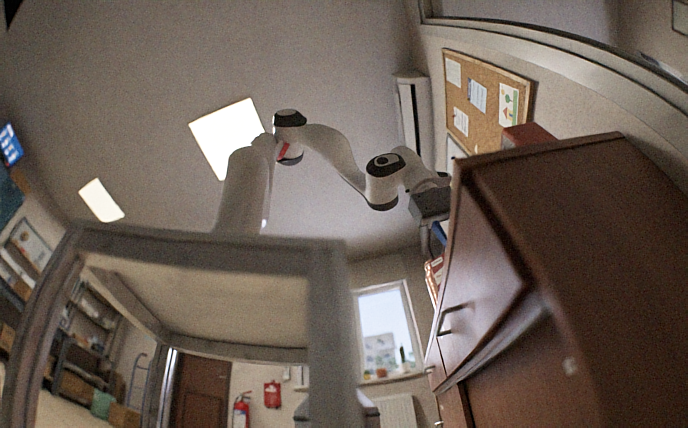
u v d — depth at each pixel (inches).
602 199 7.50
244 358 17.70
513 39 19.49
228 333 16.92
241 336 17.34
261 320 15.10
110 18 34.60
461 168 11.19
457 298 15.76
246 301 13.20
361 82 63.23
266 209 25.30
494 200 9.47
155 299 13.19
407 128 62.14
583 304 5.11
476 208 10.41
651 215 5.68
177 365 88.70
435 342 27.32
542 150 10.73
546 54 15.71
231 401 71.46
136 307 12.84
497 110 28.49
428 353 35.15
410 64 60.23
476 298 11.99
